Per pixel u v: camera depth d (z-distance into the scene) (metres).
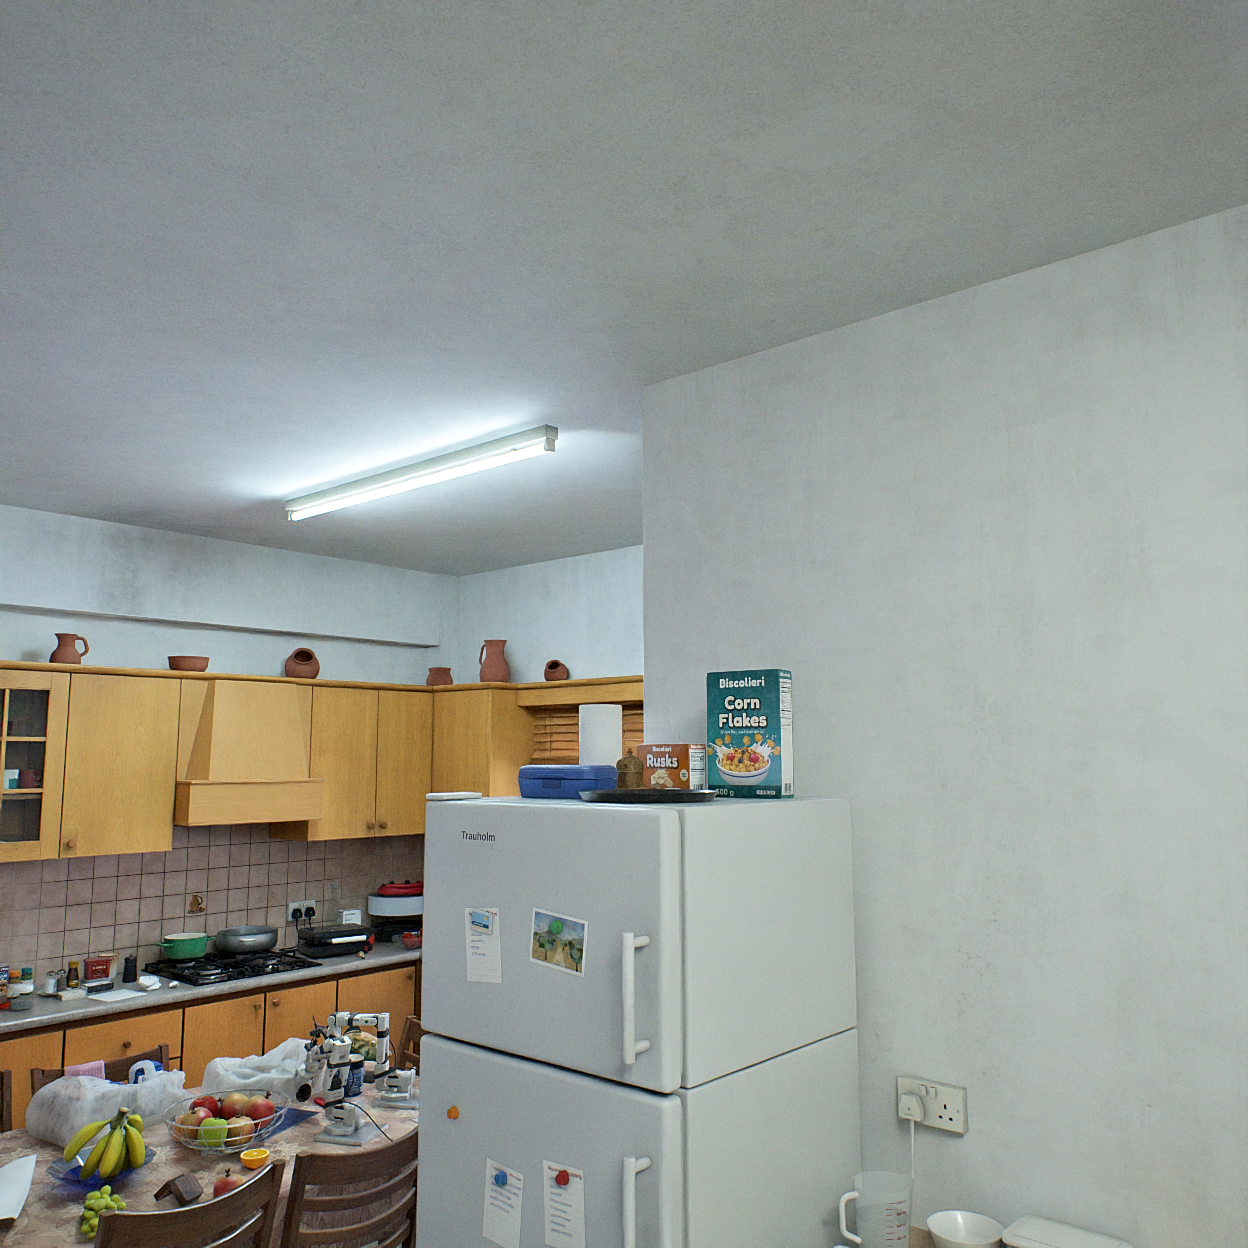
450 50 1.603
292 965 4.774
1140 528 2.127
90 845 4.346
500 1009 2.172
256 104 1.734
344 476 4.009
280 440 3.555
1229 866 1.971
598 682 5.157
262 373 2.939
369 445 3.614
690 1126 1.918
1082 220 2.116
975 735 2.311
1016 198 2.031
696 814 2.008
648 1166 1.881
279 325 2.614
